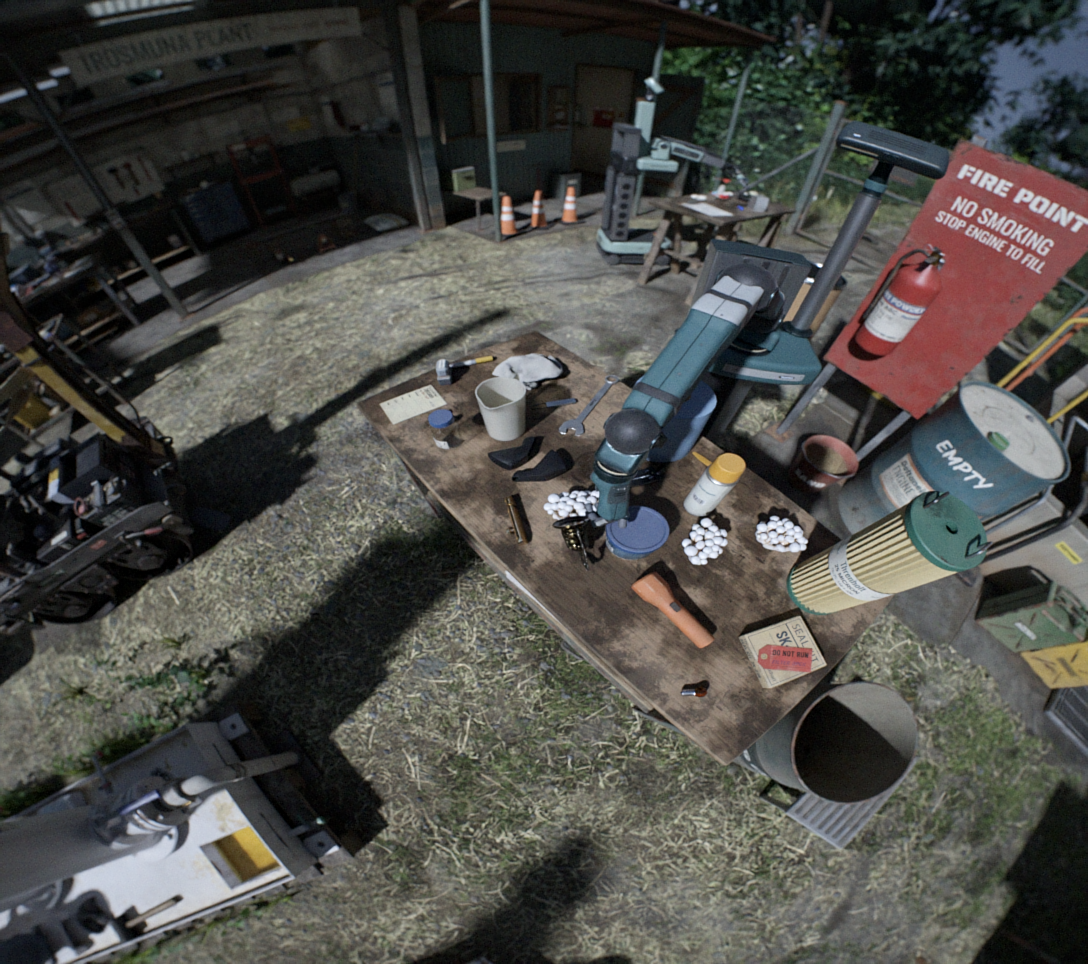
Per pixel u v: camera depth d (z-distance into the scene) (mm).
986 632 1472
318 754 1191
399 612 1547
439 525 1776
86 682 1189
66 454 1121
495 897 907
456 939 784
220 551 1646
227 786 875
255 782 1086
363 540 1720
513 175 4022
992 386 1231
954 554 447
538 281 3003
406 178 3324
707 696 676
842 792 770
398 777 1172
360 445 2017
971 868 817
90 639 1312
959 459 1162
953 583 1631
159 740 920
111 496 1112
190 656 1350
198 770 909
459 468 951
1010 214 687
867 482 1676
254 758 1051
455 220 3907
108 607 1404
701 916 852
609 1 1579
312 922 760
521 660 1461
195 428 2081
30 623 1063
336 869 918
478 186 3923
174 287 3302
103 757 959
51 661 1205
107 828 507
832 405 2295
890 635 1502
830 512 1858
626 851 1033
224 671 1335
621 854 1026
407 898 877
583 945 788
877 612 764
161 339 2677
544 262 3220
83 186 2385
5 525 911
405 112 2406
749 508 910
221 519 1730
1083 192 494
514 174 4015
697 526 813
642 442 556
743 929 802
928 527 471
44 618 1127
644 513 808
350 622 1509
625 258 3138
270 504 1800
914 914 734
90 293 3165
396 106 2486
